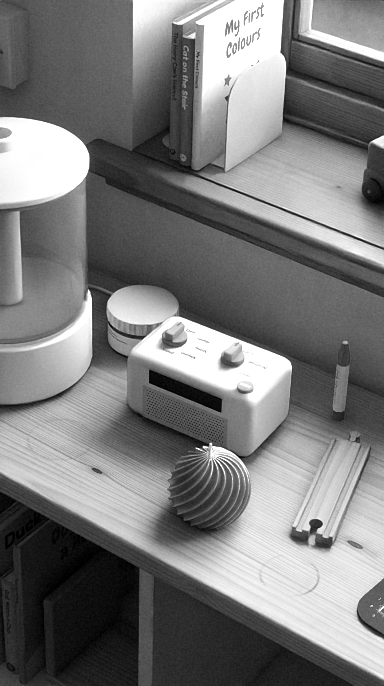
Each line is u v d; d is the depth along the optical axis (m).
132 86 1.734
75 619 1.802
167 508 1.532
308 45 1.802
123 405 1.660
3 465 1.577
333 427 1.640
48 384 1.645
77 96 1.792
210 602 1.455
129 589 1.944
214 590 1.445
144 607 1.556
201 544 1.492
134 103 1.749
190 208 1.715
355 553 1.488
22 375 1.625
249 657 1.796
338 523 1.503
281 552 1.486
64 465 1.579
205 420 1.582
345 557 1.483
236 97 1.698
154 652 1.587
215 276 1.792
